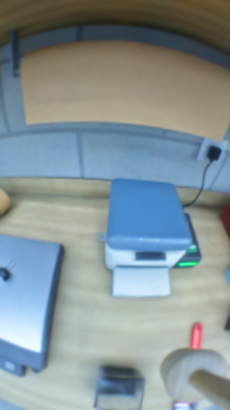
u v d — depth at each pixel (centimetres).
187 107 20.7
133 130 36.8
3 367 13.3
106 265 35.8
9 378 13.0
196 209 52.4
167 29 15.4
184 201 52.4
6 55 17.9
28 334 19.5
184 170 45.3
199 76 16.4
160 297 31.8
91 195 51.3
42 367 16.0
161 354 22.5
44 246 33.1
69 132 37.1
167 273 33.4
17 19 6.7
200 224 47.7
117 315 28.6
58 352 21.2
